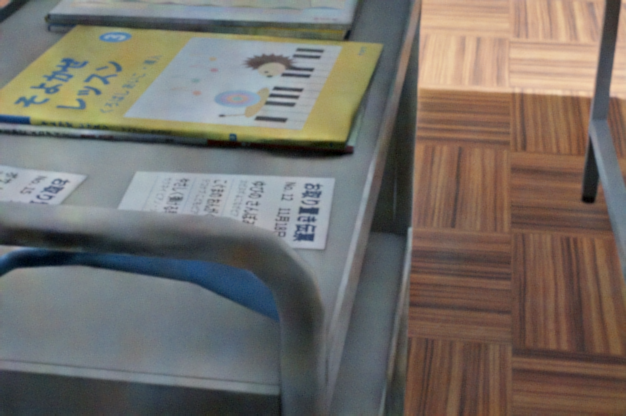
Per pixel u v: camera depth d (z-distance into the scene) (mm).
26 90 949
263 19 1098
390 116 928
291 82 965
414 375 2046
